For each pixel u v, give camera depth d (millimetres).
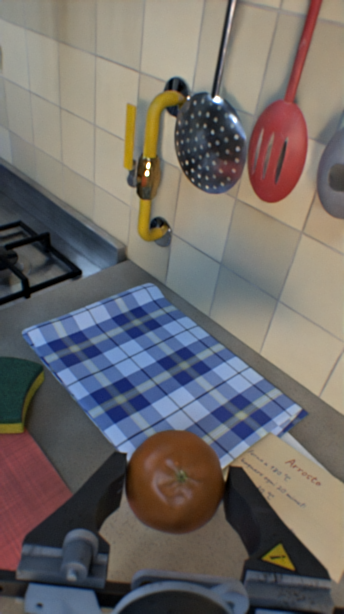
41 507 426
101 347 601
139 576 190
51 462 468
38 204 907
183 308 697
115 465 272
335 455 519
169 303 694
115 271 752
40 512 422
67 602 193
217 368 596
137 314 664
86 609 191
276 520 245
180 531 267
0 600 367
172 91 554
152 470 267
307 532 440
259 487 469
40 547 210
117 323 643
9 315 636
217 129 448
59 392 540
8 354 577
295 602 203
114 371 570
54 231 900
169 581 184
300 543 232
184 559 409
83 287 707
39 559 206
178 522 262
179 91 554
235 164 455
